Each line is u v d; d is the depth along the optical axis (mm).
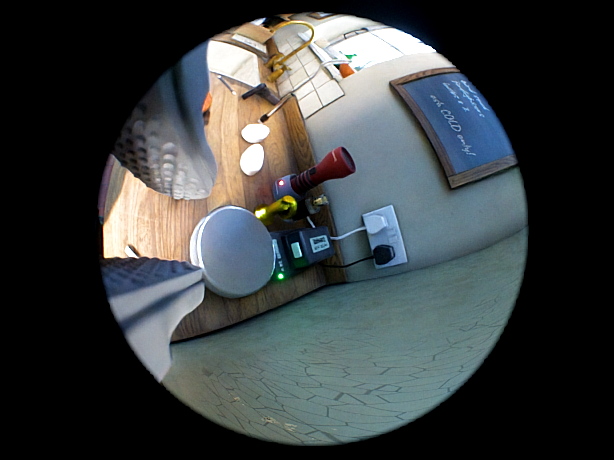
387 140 413
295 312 321
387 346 128
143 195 198
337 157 353
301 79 568
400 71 345
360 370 106
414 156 375
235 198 362
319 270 518
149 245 197
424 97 318
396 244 409
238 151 397
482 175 255
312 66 532
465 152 281
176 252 235
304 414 64
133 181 180
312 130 556
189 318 217
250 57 610
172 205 245
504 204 227
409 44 394
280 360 148
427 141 348
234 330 259
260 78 575
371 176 450
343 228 506
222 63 572
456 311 127
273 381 109
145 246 190
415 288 255
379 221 405
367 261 465
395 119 391
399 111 380
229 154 373
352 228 489
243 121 432
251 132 405
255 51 601
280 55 581
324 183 538
